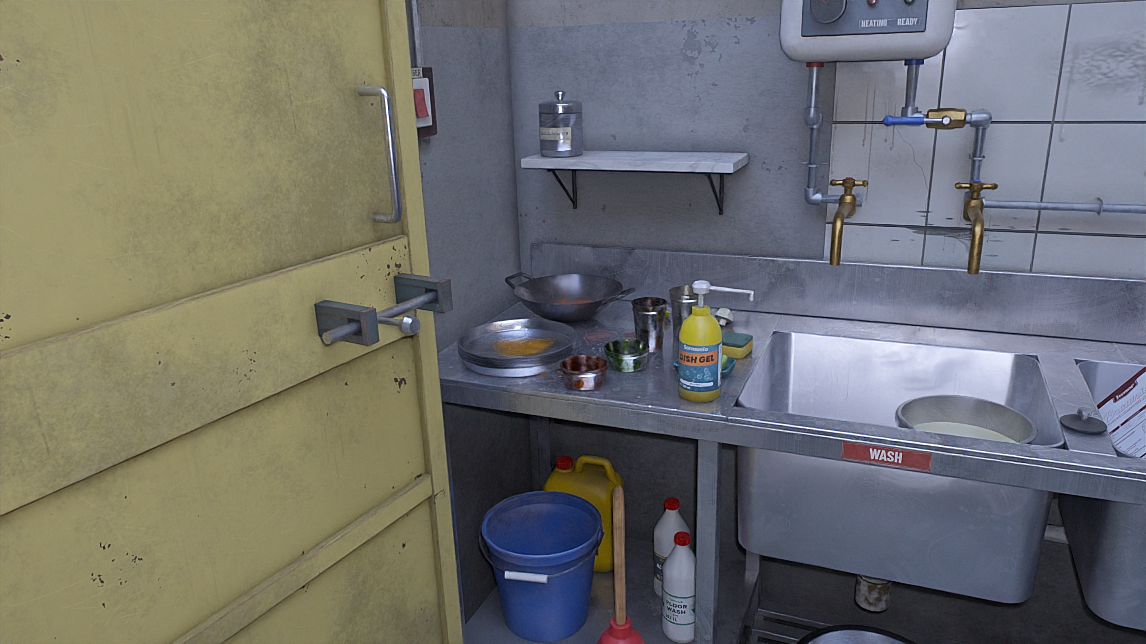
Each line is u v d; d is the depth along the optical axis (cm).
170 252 94.9
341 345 118.6
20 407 81.9
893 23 143.1
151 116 90.8
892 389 169.9
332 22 110.9
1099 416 131.7
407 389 134.3
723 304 191.4
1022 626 189.2
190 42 93.6
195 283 98.2
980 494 128.4
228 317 101.5
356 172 118.2
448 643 152.2
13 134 79.2
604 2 182.5
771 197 181.4
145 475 96.0
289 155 107.6
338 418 121.7
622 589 166.6
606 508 198.7
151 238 92.7
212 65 96.4
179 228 95.5
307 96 108.9
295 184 109.1
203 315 98.4
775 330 176.3
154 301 94.0
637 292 198.9
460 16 173.1
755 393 158.0
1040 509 126.5
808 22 148.3
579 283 197.1
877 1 142.8
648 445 212.8
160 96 91.4
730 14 173.1
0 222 79.3
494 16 186.5
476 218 187.4
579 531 192.9
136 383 92.2
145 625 98.6
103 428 89.6
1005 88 157.9
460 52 174.4
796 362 176.1
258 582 112.7
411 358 134.2
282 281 107.9
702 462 142.2
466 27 175.8
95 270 87.7
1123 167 154.5
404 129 123.9
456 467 189.5
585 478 201.5
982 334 169.5
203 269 98.9
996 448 122.3
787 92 173.5
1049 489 119.6
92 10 84.0
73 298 86.1
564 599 177.5
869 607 164.7
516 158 202.4
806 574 206.6
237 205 101.8
